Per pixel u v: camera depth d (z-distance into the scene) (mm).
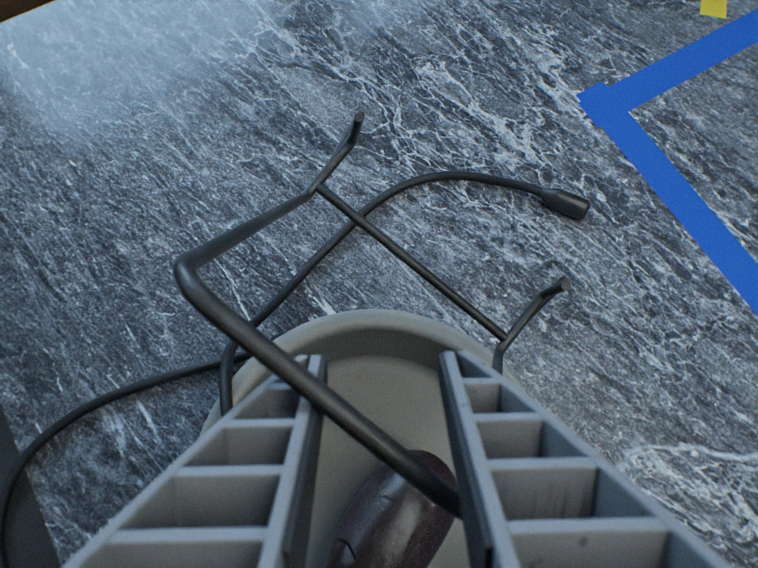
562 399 384
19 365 390
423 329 324
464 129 447
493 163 438
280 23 478
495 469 87
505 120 450
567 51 470
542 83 460
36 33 474
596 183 433
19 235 419
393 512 299
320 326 324
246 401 108
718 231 421
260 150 441
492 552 73
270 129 447
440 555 338
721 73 464
